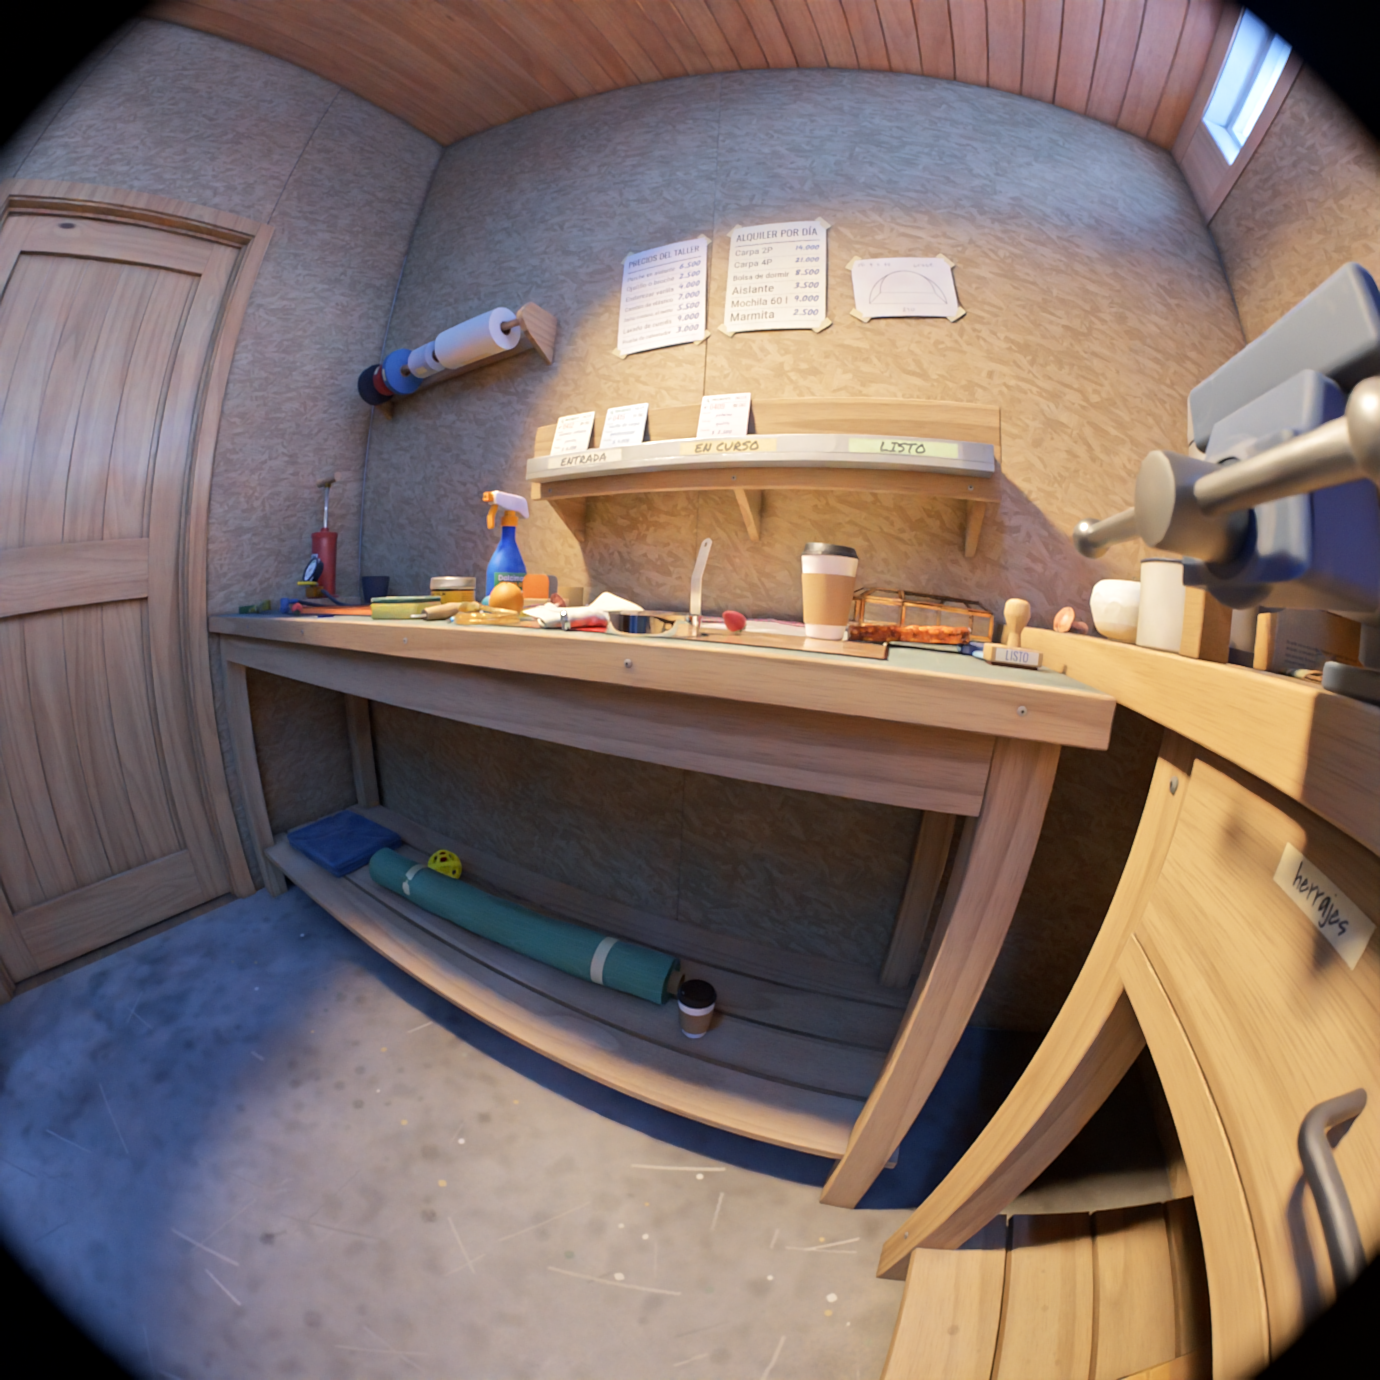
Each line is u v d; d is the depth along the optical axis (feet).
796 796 3.219
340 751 4.740
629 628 1.544
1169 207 1.245
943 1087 2.424
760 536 3.026
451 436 3.886
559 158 2.966
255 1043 2.064
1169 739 0.815
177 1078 1.440
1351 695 0.280
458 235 3.548
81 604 1.983
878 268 2.349
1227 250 1.077
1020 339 2.138
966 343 2.285
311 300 3.115
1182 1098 0.358
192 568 2.880
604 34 1.716
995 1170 0.923
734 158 2.459
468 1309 0.921
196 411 2.565
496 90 2.453
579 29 1.625
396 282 3.939
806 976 3.011
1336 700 0.259
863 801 3.050
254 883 3.681
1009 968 2.787
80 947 1.763
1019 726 1.072
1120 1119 1.698
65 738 1.938
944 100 1.665
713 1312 1.092
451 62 1.841
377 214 3.254
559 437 2.877
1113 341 1.869
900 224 2.208
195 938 2.740
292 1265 0.752
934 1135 2.058
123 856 2.444
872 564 2.796
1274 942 0.310
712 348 2.898
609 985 2.748
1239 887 0.429
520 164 3.125
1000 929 1.241
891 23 1.127
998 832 1.214
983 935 1.265
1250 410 0.239
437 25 1.221
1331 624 0.912
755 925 3.501
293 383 3.338
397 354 3.452
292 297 2.907
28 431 1.055
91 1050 1.109
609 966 2.726
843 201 2.296
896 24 1.121
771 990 2.882
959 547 2.577
